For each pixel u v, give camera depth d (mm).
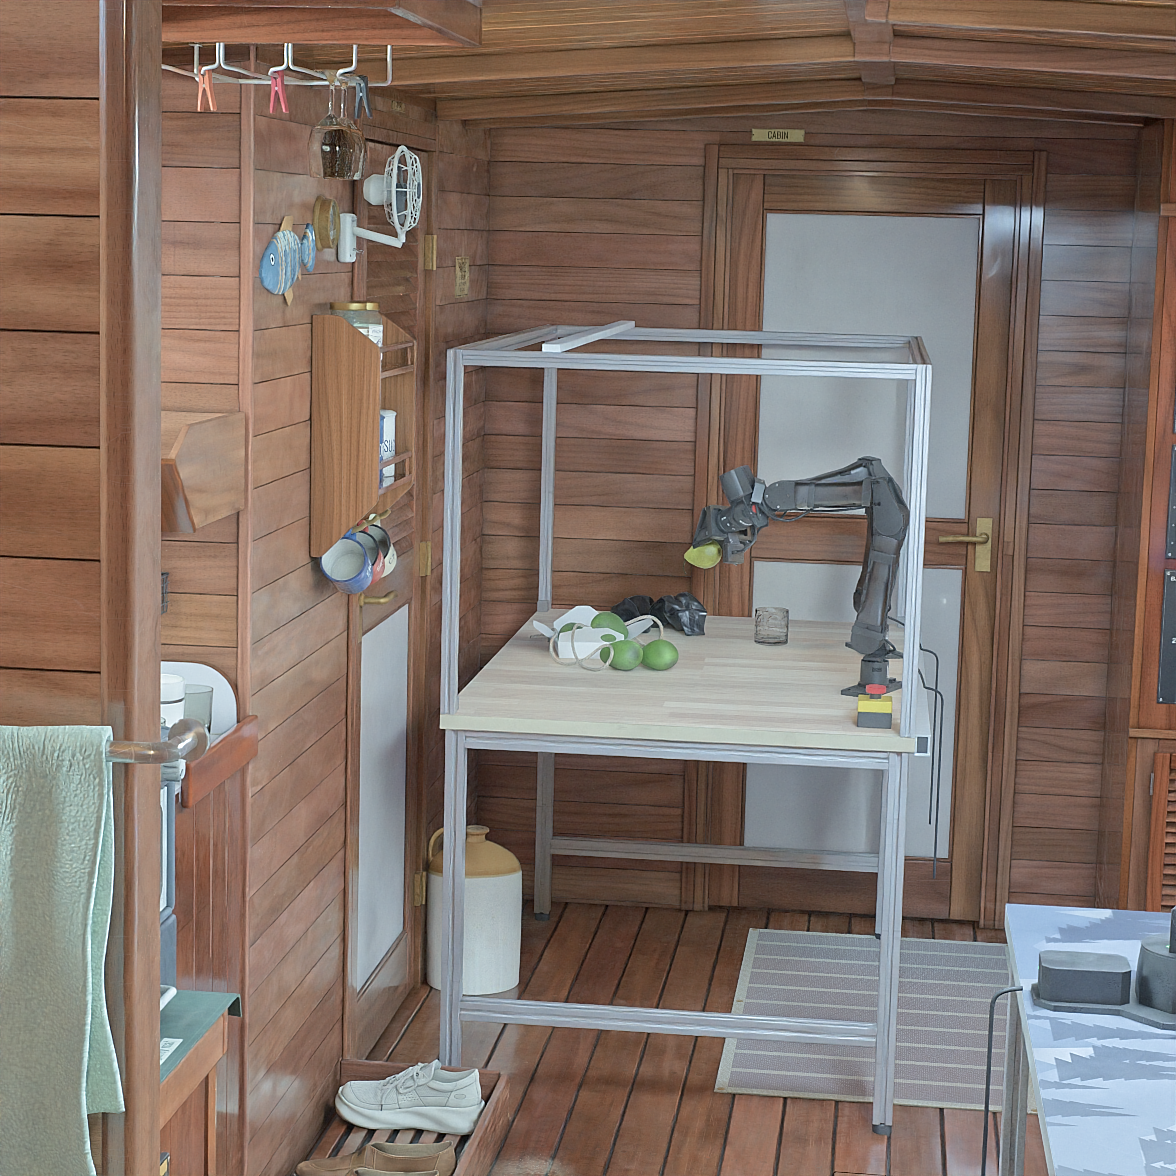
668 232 6248
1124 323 6133
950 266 6205
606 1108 4994
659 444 6326
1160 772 5639
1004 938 6296
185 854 3785
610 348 6308
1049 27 3440
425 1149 4485
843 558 6333
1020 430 6193
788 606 6378
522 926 6290
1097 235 6112
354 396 4447
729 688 5231
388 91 4974
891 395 6269
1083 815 6317
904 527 5175
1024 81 5128
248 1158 4250
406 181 5247
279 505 4266
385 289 5120
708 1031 4904
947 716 6364
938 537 6294
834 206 6212
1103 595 6233
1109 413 6168
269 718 4261
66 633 1904
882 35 4065
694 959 6041
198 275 4011
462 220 5925
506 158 6275
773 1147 4805
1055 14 3436
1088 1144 2683
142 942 1950
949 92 5325
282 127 4172
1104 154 6083
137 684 1908
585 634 5514
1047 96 5300
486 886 5680
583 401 6336
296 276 4266
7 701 1918
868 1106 5046
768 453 6330
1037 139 6098
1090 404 6171
